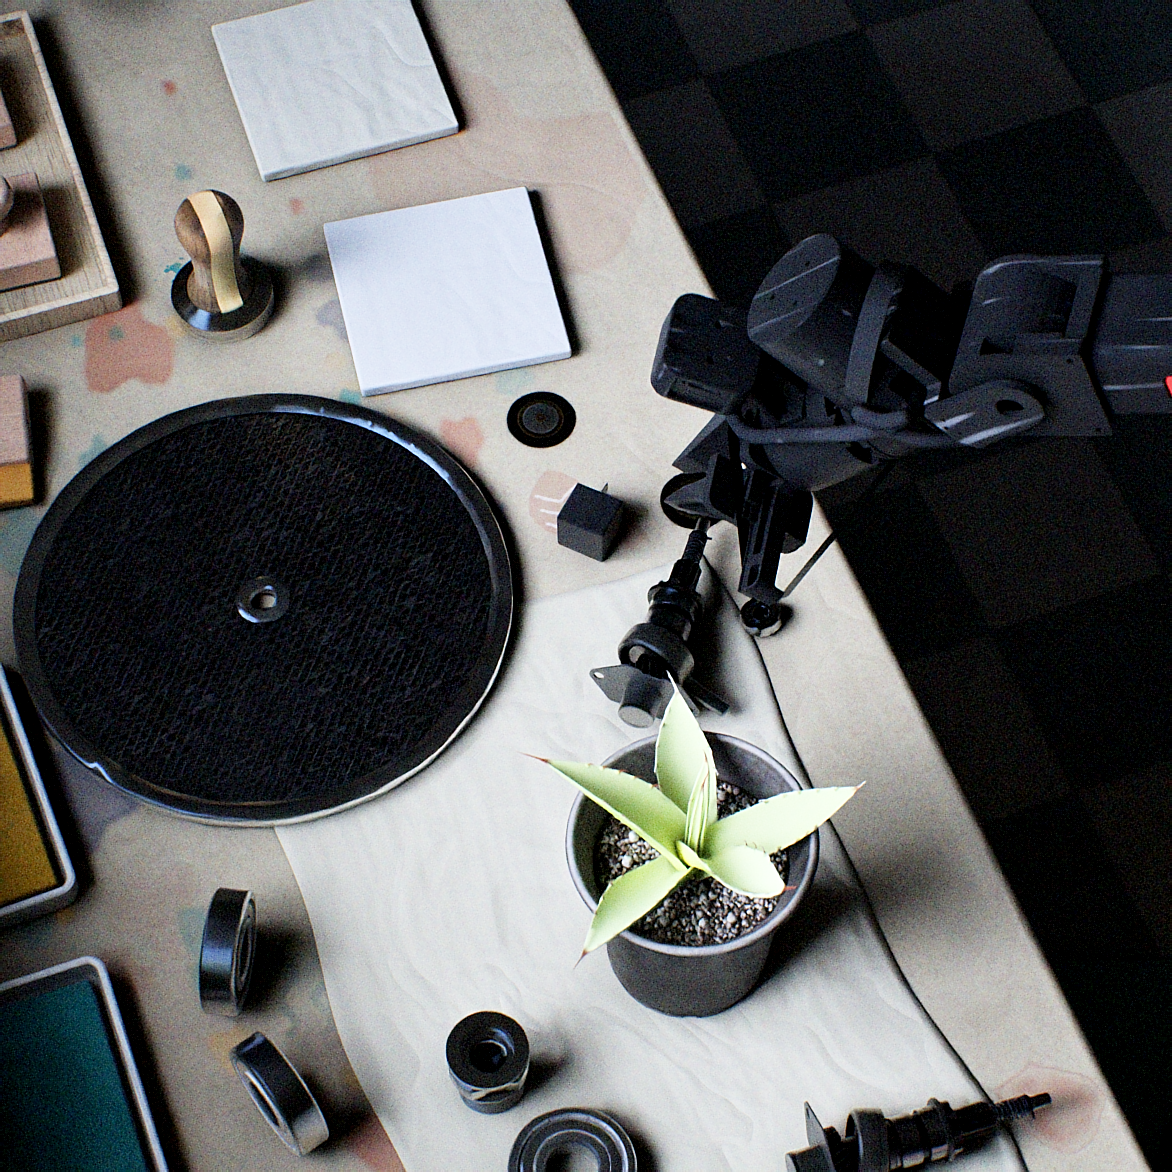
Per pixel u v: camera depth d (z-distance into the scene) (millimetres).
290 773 1621
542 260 1786
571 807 1488
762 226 2911
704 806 1468
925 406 1449
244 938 1554
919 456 2779
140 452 1724
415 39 1871
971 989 1566
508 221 1801
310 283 1791
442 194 1824
